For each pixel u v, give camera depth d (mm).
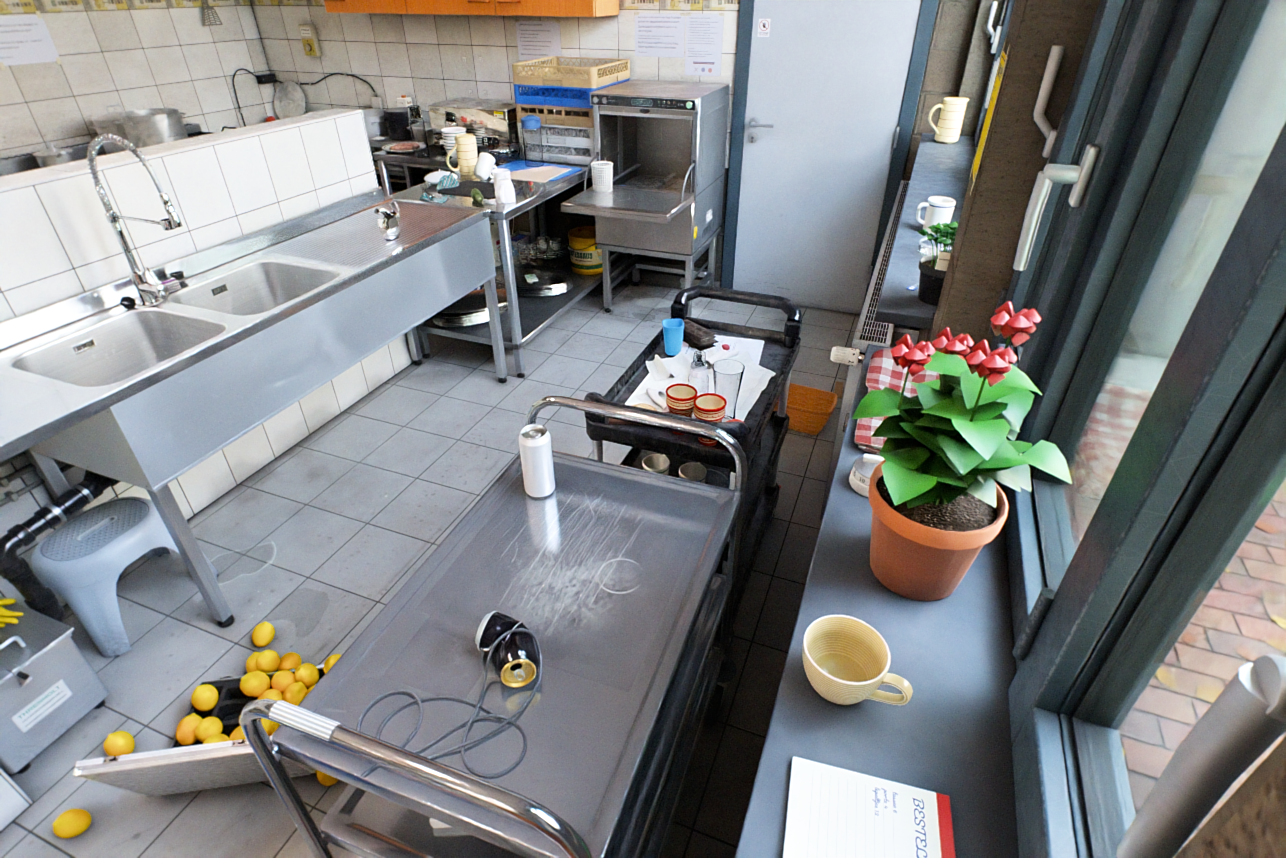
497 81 4261
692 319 2229
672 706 1339
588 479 1521
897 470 734
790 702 742
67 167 2071
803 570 2370
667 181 4046
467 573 1281
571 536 1365
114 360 2085
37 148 3676
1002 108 1140
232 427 2026
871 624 831
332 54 4596
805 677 768
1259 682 233
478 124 3927
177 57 4252
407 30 4306
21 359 1856
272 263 2484
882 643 730
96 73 3862
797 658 790
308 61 4693
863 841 614
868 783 658
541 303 3836
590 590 1245
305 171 2778
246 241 2576
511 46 4114
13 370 1782
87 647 2103
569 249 4159
